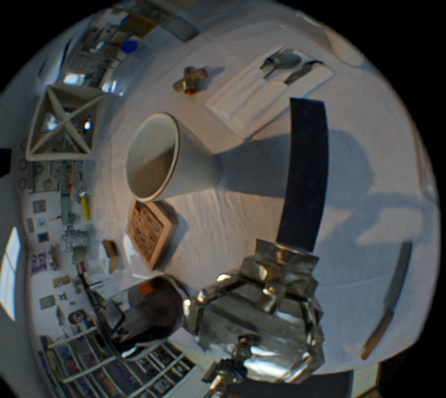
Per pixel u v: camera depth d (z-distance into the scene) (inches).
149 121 4.66
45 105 10.07
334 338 4.85
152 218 11.26
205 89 7.15
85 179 29.12
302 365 2.18
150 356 64.20
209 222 9.12
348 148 3.58
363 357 2.54
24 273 67.43
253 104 5.56
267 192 6.70
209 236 9.30
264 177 6.63
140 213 12.25
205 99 7.39
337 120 3.42
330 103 3.24
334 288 5.09
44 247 108.65
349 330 4.23
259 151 6.45
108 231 20.68
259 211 7.14
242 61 4.93
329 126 3.85
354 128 2.93
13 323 21.90
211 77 6.59
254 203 7.22
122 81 14.16
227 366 2.48
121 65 14.73
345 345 4.22
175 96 8.72
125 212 15.77
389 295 2.54
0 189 28.16
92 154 22.49
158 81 9.41
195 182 5.79
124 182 15.03
